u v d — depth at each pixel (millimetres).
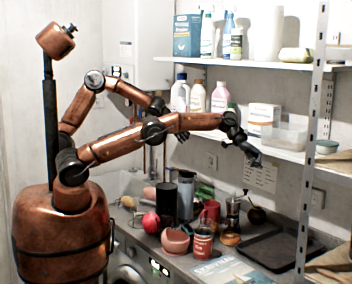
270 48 1614
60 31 1424
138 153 2834
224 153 2133
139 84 2214
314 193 1687
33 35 2297
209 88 2161
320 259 1402
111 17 2322
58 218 1466
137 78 2201
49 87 1504
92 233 1547
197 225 1880
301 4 1653
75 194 1442
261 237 1739
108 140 1430
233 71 2005
